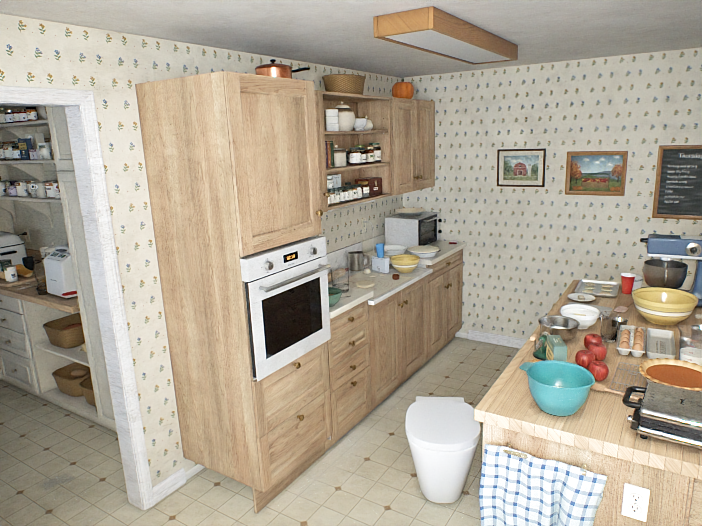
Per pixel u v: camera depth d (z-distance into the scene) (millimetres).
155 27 2260
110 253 2381
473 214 4500
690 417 1498
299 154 2546
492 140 4273
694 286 2742
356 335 3188
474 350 4526
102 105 2292
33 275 3878
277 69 2858
